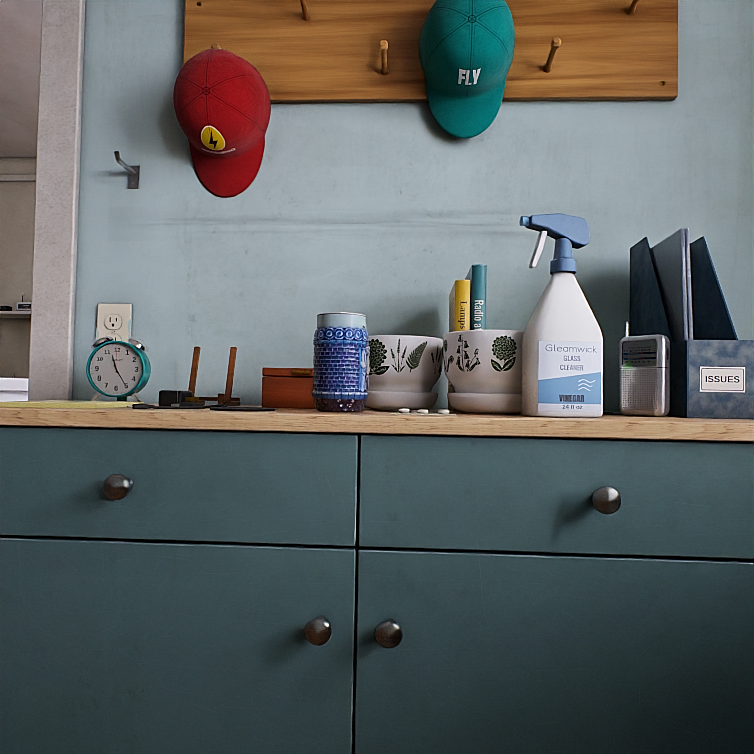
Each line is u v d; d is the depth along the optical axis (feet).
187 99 3.520
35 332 3.886
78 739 2.418
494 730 2.329
